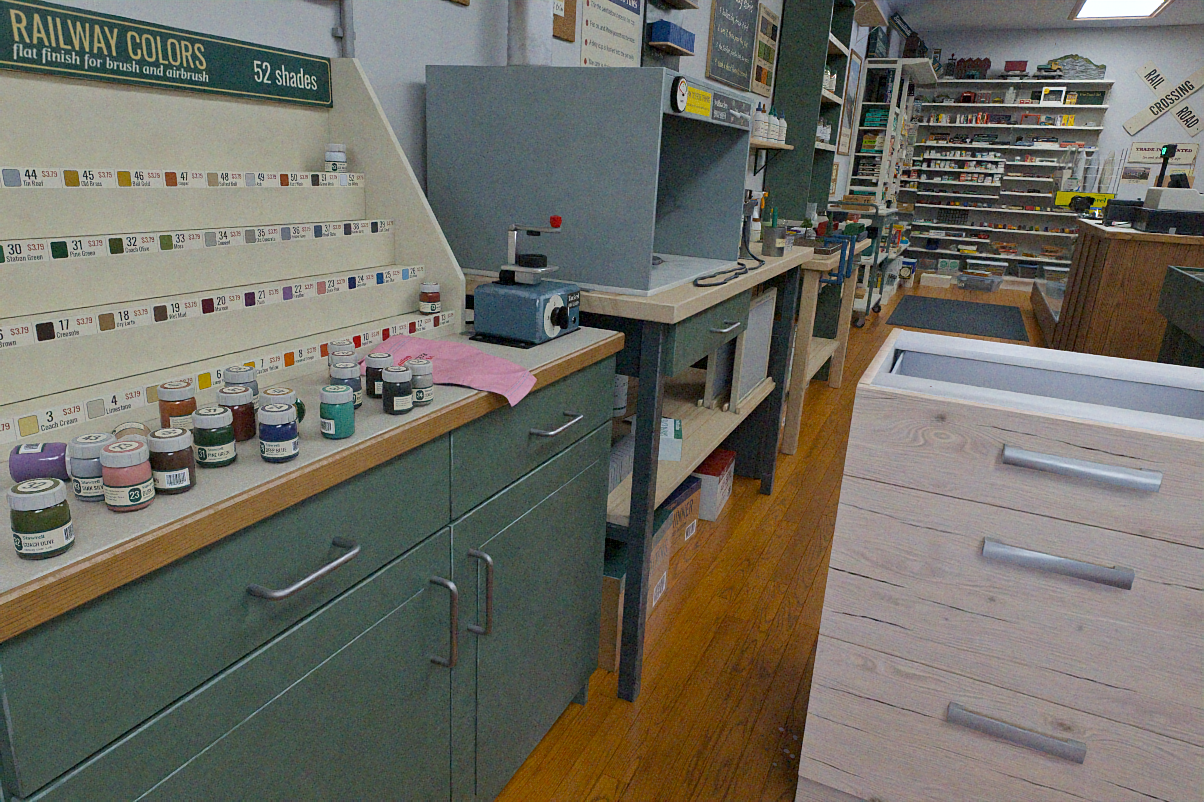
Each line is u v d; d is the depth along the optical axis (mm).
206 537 667
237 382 879
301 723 830
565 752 1546
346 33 1375
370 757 955
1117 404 1427
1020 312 7034
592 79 1410
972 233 8754
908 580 1209
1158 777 1126
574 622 1482
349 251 1270
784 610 2084
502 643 1224
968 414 1113
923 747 1266
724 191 1968
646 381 1490
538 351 1267
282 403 780
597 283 1505
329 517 818
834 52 4500
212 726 725
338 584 850
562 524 1354
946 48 8549
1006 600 1154
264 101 1238
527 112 1478
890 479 1183
